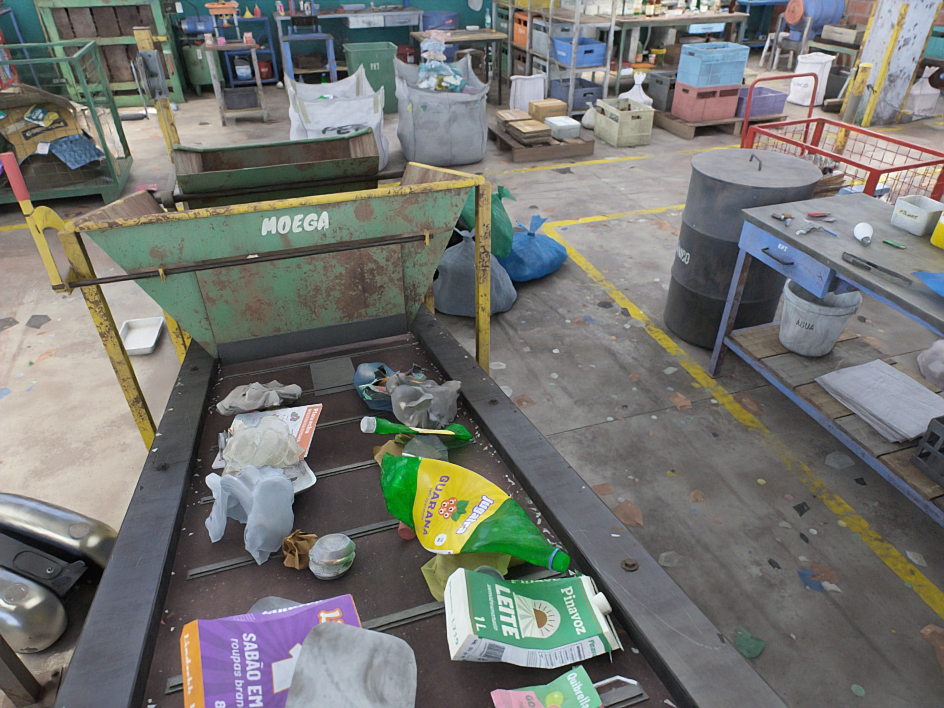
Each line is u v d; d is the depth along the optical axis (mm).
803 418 2720
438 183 1748
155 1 7019
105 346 1777
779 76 4071
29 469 2488
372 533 1049
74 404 2826
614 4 6226
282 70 8659
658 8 7540
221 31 7923
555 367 3043
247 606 911
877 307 3502
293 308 1817
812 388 2489
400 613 867
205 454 1361
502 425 1300
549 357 3114
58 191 4689
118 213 1892
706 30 7713
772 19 10475
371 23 8067
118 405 2819
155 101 2825
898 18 6010
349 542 968
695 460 2511
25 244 4259
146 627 840
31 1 7441
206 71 7813
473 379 1539
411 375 1572
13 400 2853
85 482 2428
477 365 1619
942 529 2219
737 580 2051
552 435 2639
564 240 4268
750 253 2545
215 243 1665
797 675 1791
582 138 5808
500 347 3190
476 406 1395
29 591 1786
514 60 8003
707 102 6192
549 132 5649
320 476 1232
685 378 2964
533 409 2780
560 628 785
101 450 2577
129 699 734
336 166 2605
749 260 2631
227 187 2551
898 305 1949
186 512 1155
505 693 705
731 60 6260
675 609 794
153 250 1625
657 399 2834
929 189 5047
